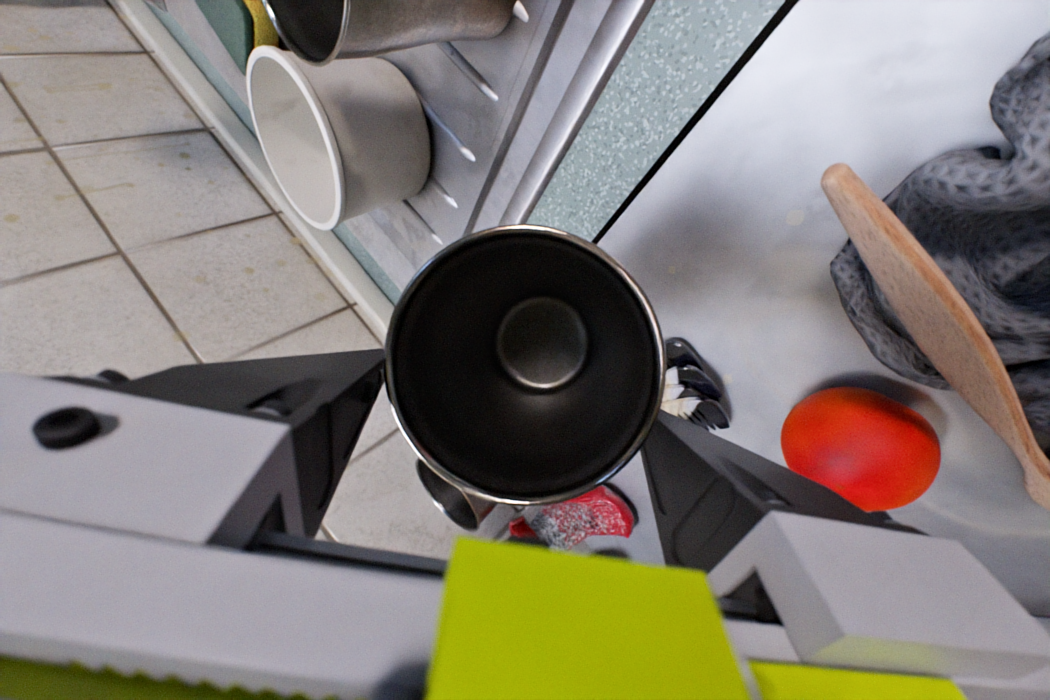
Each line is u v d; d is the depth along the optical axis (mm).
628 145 201
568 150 223
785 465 229
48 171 378
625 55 182
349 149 244
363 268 465
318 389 81
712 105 169
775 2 141
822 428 167
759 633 59
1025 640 57
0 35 422
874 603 57
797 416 182
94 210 378
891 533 70
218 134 484
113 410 54
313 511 78
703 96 170
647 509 333
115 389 60
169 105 473
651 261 223
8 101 393
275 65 255
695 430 112
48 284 335
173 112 471
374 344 439
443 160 298
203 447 53
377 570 60
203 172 450
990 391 114
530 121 228
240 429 57
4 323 310
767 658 56
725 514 80
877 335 146
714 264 201
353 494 360
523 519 371
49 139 393
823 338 184
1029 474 136
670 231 208
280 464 59
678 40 166
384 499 369
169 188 424
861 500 160
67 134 404
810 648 56
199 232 413
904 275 98
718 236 193
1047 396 130
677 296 223
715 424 236
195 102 492
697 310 219
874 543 67
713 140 175
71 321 330
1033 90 100
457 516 350
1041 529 162
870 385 180
